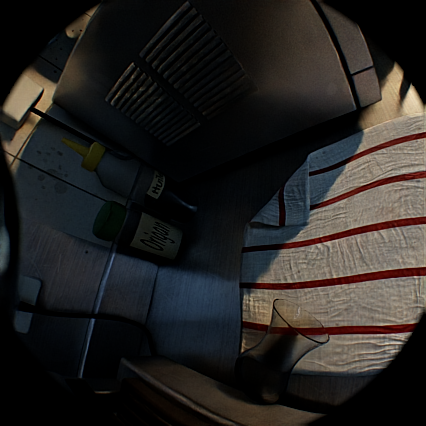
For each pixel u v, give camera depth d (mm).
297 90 234
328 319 187
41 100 310
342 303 185
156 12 176
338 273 199
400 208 182
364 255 189
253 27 180
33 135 297
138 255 386
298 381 179
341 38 171
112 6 168
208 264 327
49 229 296
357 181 223
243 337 236
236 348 237
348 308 180
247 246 289
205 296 304
